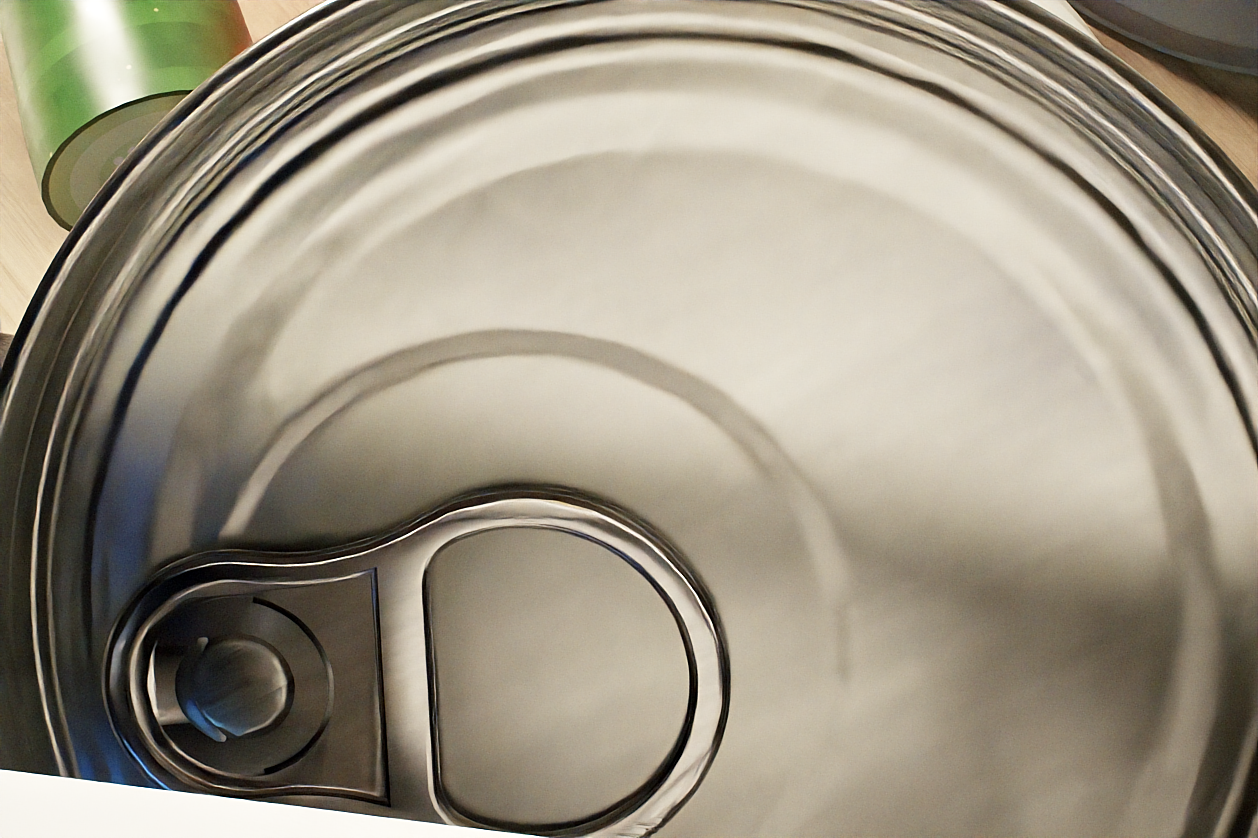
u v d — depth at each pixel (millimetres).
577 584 152
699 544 152
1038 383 148
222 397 151
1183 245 146
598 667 153
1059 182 146
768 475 150
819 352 149
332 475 152
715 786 154
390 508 152
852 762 153
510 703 154
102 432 152
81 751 156
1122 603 150
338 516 153
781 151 147
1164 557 150
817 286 148
